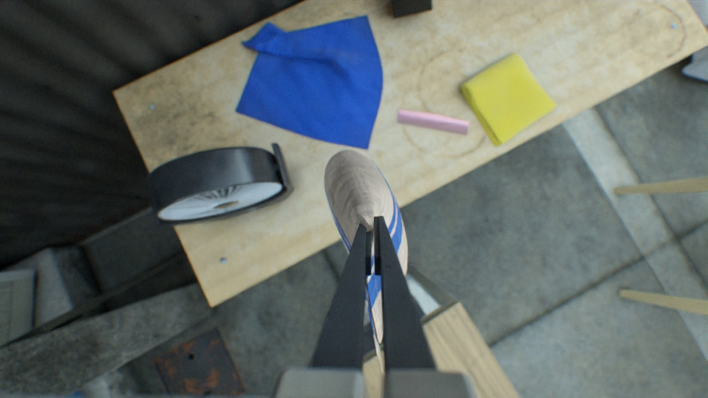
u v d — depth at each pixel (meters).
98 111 0.687
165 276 1.330
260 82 0.645
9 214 0.897
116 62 0.607
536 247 1.357
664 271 1.350
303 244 0.610
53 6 0.455
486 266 1.346
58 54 0.525
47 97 0.607
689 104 1.435
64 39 0.515
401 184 0.625
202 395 1.279
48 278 1.180
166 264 1.147
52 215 1.020
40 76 0.548
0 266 1.165
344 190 0.175
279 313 1.317
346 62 0.627
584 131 1.417
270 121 0.636
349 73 0.631
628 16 0.669
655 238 1.365
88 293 1.259
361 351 0.064
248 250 0.608
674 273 1.349
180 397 1.278
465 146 0.635
